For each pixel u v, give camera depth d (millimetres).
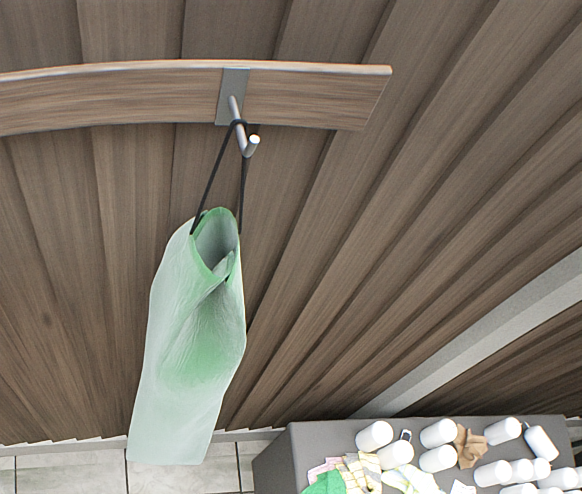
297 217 615
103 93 359
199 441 1506
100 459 1978
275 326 981
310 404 1554
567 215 569
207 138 471
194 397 865
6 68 358
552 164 476
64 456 1983
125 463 1975
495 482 1263
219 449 1976
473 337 958
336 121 387
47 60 359
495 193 516
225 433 1833
